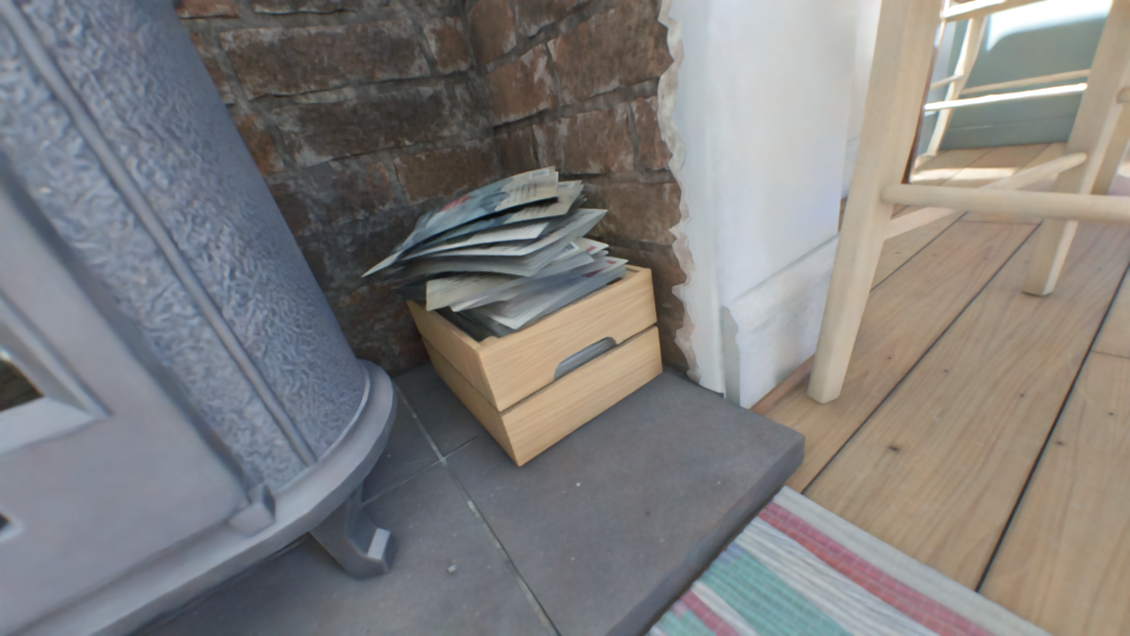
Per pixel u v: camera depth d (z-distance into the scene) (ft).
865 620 0.967
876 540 1.122
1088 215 0.891
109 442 0.669
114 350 0.644
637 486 1.313
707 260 1.421
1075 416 1.363
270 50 1.674
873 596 1.007
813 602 1.023
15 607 0.662
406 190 2.109
